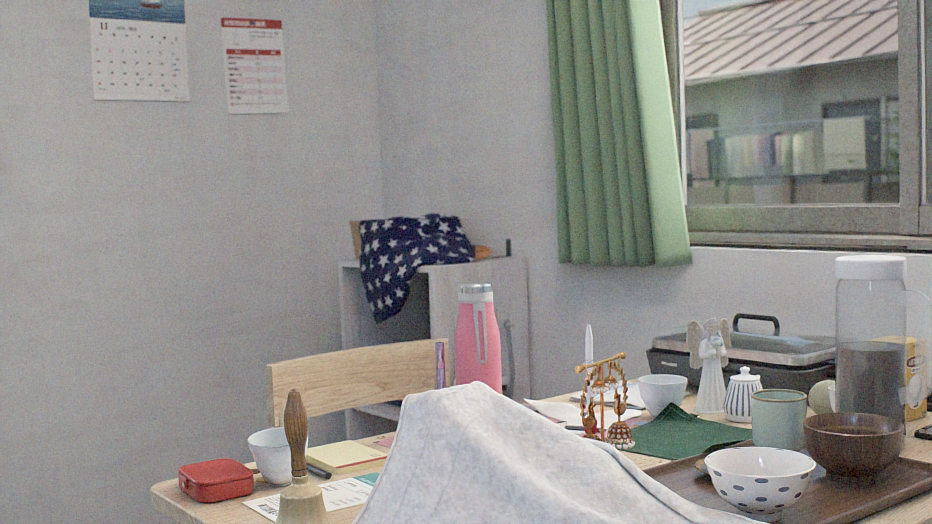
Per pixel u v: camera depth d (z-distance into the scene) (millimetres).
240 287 2668
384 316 2420
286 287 2755
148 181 2496
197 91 2568
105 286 2438
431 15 2688
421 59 2739
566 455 1052
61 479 2387
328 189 2827
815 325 1836
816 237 1856
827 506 1070
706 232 2097
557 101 2203
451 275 2301
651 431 1442
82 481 2419
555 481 1031
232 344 2660
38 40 2312
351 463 1304
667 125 2036
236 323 2665
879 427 1191
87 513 2430
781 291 1889
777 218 1984
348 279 2594
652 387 1496
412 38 2765
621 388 1707
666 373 1750
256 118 2677
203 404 2614
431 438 1036
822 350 1585
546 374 2436
